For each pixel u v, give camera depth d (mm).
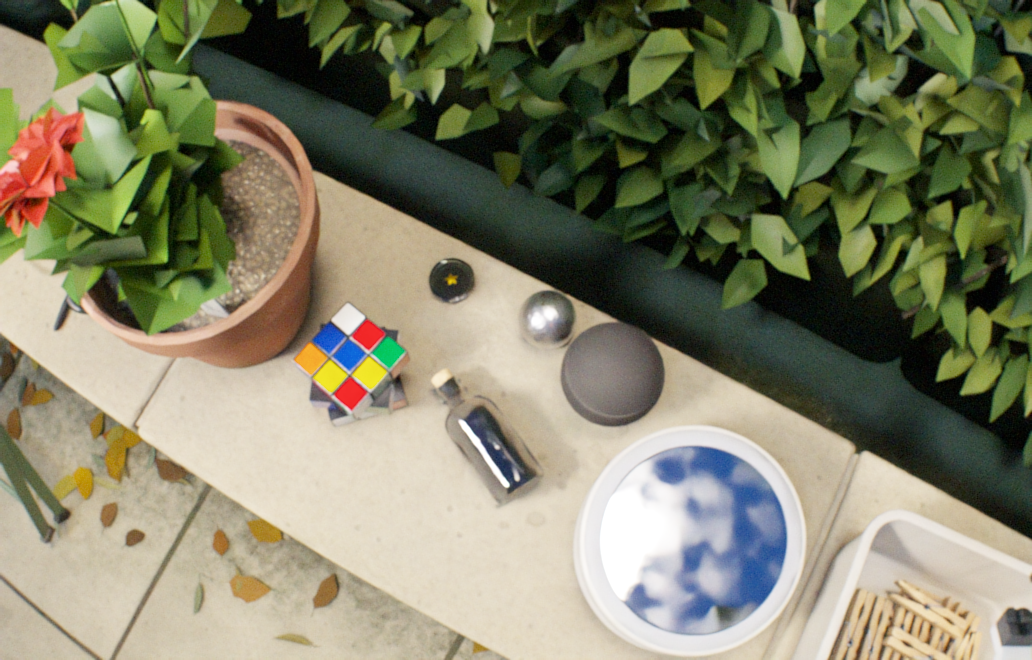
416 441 612
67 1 360
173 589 1090
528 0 636
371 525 590
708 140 693
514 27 756
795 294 1127
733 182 710
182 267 407
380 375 566
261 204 541
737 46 605
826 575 571
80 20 340
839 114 659
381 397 581
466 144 1238
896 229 741
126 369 627
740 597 519
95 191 344
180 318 428
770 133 694
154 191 382
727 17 644
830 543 588
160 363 630
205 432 611
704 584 522
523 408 621
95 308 487
